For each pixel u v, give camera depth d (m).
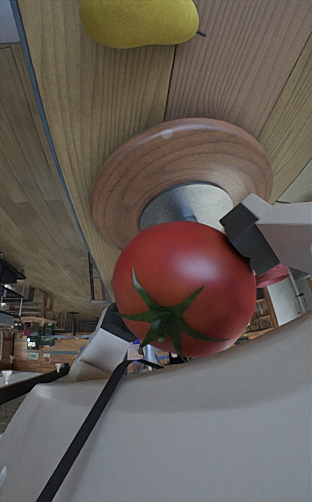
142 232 0.061
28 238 1.938
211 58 0.112
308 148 0.201
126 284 0.056
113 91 0.137
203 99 0.151
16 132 0.857
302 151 0.207
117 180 0.209
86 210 0.294
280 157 0.221
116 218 0.275
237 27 0.085
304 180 0.265
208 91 0.142
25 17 0.063
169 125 0.159
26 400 0.062
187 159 0.191
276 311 3.353
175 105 0.157
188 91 0.143
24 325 5.772
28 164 1.099
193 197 0.244
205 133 0.161
